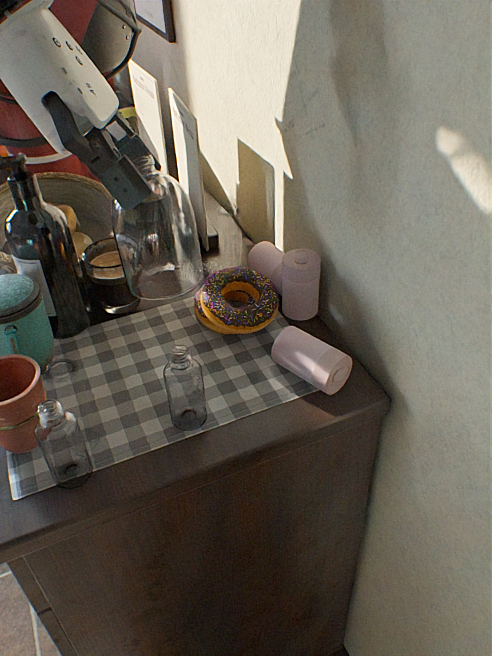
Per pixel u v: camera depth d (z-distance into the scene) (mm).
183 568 752
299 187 801
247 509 732
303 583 929
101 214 1015
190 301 856
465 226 516
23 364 643
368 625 1054
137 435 664
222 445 649
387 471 802
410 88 531
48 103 465
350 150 654
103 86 519
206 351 769
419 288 608
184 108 841
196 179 881
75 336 804
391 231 625
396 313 663
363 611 1058
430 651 841
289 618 988
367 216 661
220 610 865
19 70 450
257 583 863
